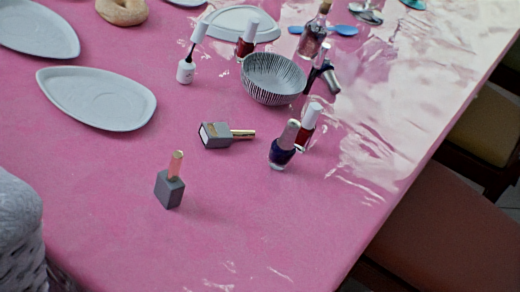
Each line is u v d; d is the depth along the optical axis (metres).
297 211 0.704
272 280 0.612
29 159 0.634
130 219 0.620
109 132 0.710
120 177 0.662
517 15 1.387
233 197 0.692
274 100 0.813
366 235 0.690
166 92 0.799
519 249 1.230
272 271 0.622
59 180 0.626
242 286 0.598
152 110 0.742
